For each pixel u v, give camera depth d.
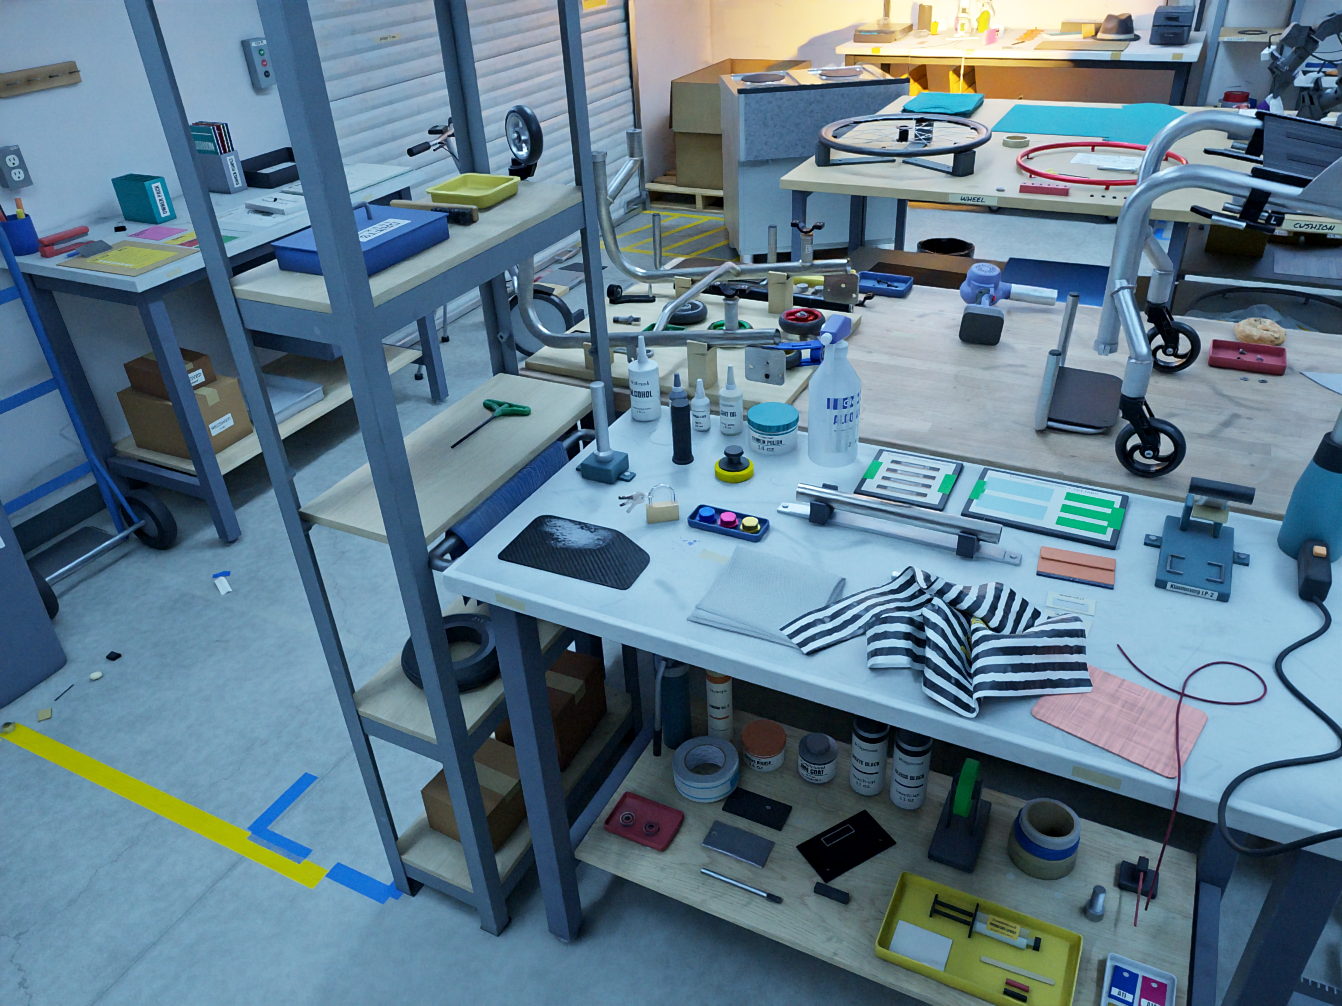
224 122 3.511
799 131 4.643
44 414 3.148
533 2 4.844
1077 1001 1.543
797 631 1.278
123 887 2.079
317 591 1.618
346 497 1.598
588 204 1.695
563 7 1.563
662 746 2.038
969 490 1.564
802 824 1.854
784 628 1.286
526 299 2.011
